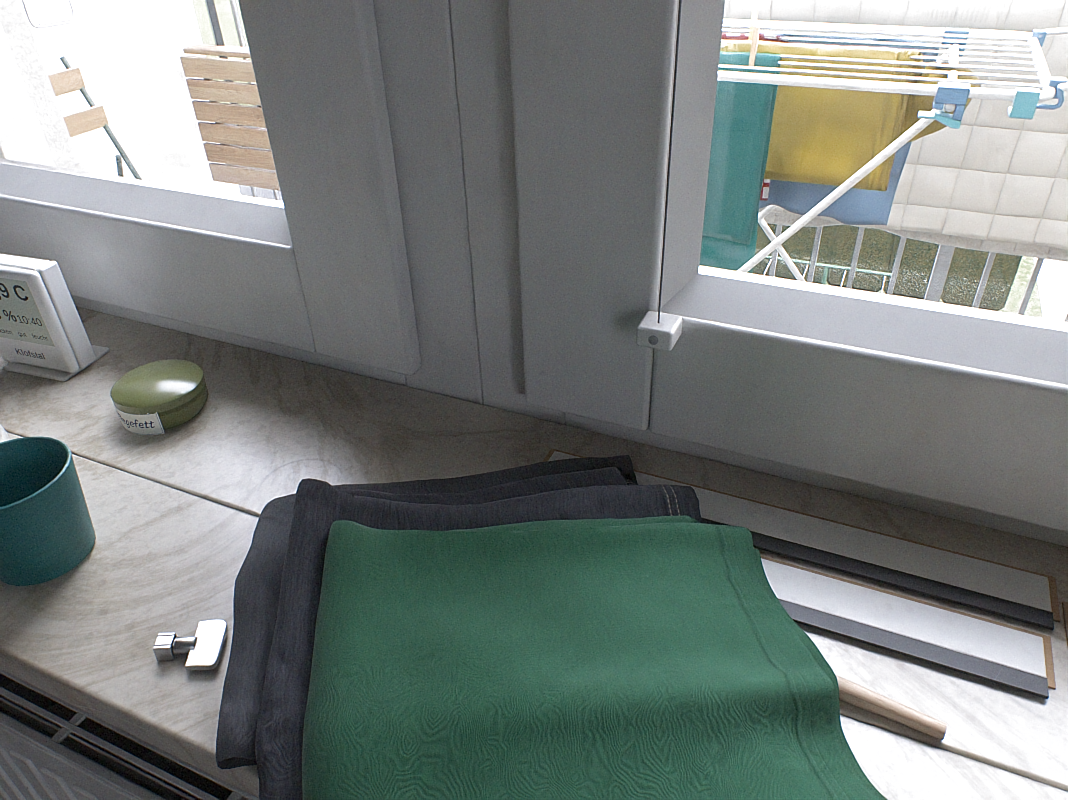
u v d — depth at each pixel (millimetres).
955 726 330
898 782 311
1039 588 385
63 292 555
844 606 380
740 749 306
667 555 383
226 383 568
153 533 441
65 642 380
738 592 375
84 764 513
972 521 430
